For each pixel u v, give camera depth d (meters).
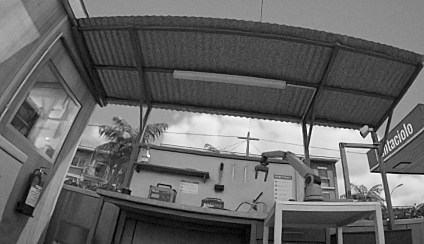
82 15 2.139
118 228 2.121
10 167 0.997
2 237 1.355
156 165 2.348
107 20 2.078
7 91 1.439
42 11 1.661
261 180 2.407
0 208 0.905
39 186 1.705
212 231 2.088
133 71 2.573
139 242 2.054
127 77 2.649
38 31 1.673
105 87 2.822
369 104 2.472
